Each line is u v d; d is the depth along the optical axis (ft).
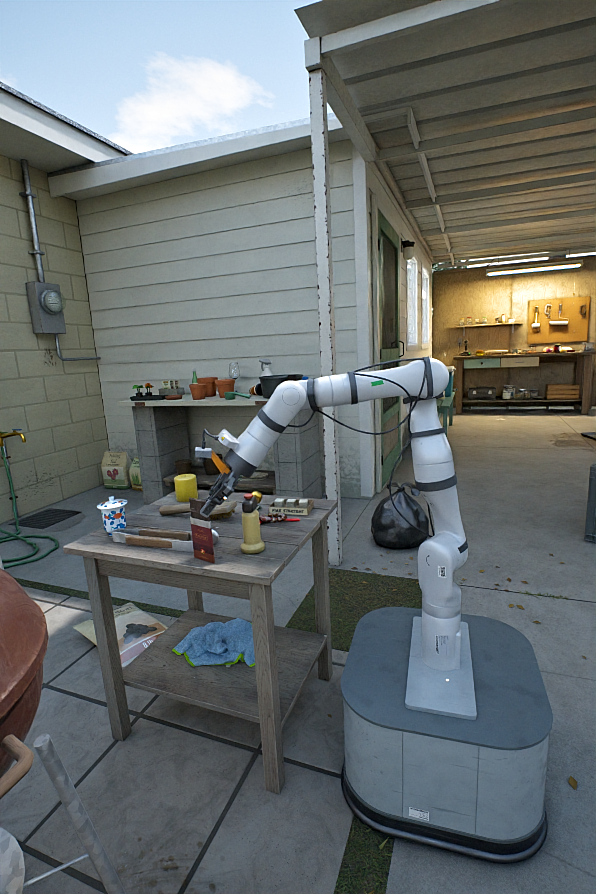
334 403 3.309
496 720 3.131
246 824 3.482
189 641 4.689
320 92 6.163
